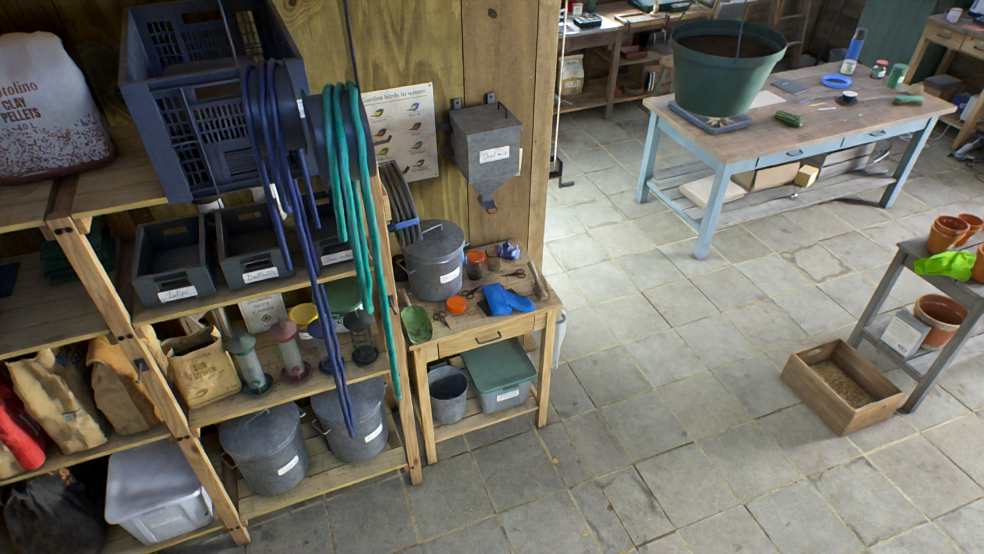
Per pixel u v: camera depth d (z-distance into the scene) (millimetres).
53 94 1536
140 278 1746
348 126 1099
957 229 2804
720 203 3819
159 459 2432
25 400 1836
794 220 4438
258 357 2351
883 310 3716
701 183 4291
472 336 2477
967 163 4982
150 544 2444
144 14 1766
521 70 2360
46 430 1927
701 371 3360
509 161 2341
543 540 2645
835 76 4356
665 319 3673
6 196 1588
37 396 1853
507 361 2907
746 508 2752
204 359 2058
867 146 4383
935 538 2647
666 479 2861
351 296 2408
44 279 1934
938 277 2820
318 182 2339
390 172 1953
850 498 2787
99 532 2409
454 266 2452
